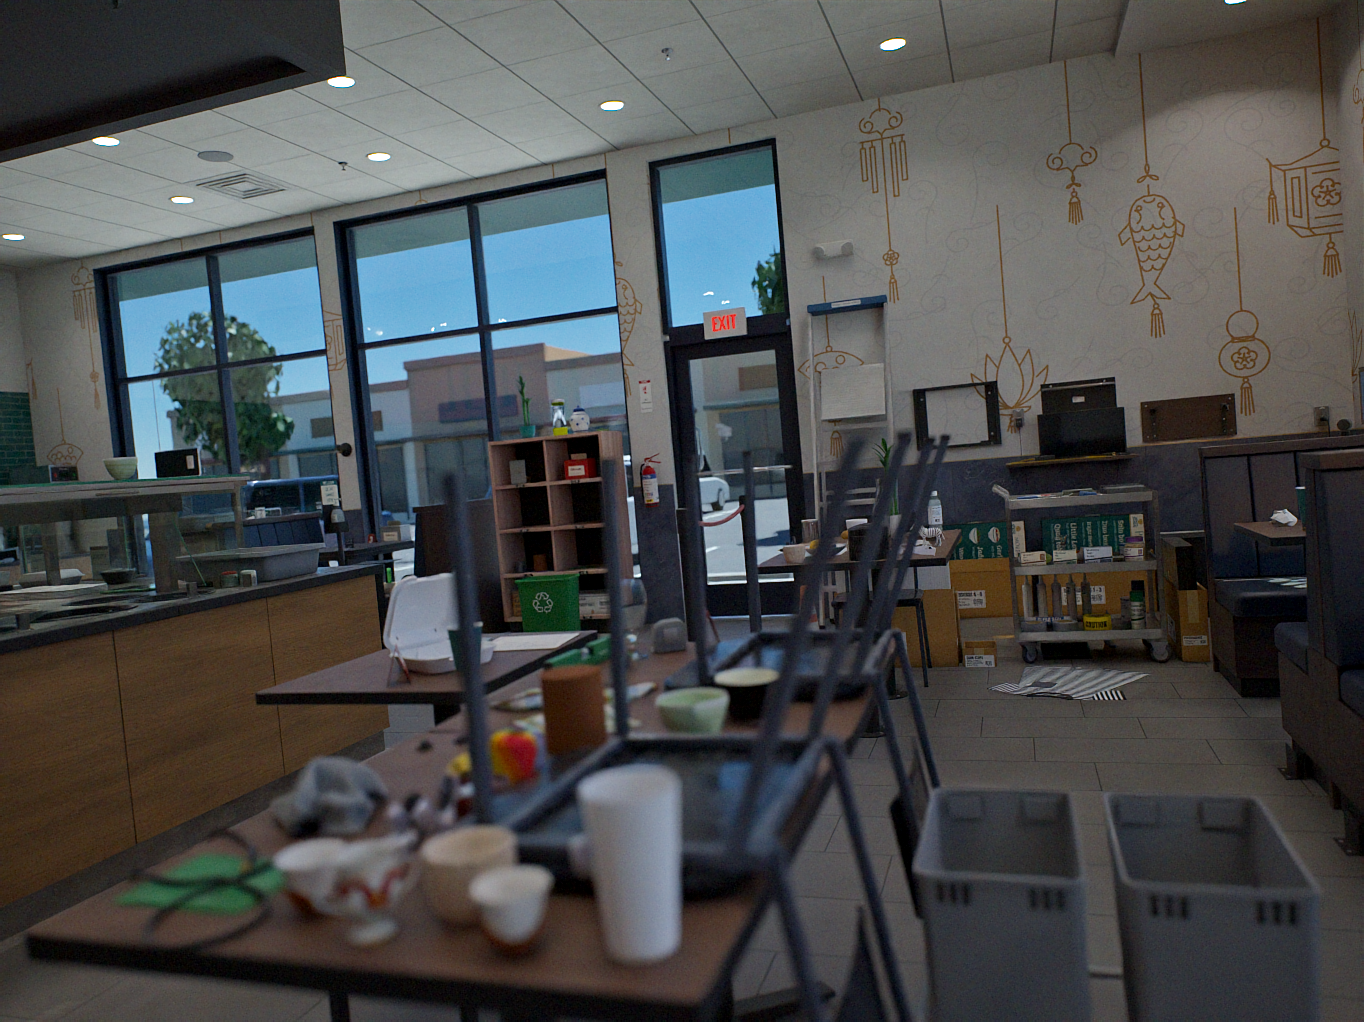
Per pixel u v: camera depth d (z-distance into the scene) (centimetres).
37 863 292.1
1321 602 293.3
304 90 587.5
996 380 670.5
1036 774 349.3
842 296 700.2
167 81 484.8
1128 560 501.3
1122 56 632.5
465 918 97.2
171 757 340.0
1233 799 154.4
